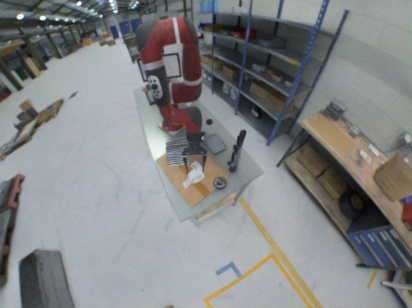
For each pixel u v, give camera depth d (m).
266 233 1.367
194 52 0.486
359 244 0.919
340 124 1.221
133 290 0.946
